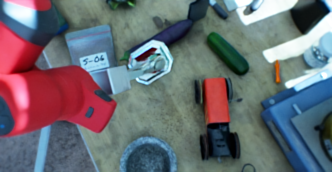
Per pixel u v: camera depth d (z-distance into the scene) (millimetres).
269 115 780
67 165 1575
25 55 461
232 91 798
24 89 430
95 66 844
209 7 933
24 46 448
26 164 1572
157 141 729
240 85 870
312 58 846
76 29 904
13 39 435
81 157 1586
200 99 807
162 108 847
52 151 1592
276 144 828
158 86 864
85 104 529
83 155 1589
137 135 825
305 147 740
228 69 882
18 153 1586
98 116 533
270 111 767
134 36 903
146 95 856
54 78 488
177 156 813
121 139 822
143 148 776
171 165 719
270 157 818
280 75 880
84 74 542
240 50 898
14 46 442
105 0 932
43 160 1388
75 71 533
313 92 777
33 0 438
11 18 416
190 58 888
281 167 812
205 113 808
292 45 906
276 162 815
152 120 837
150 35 905
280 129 760
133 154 767
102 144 817
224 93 781
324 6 803
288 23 924
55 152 1591
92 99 524
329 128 705
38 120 447
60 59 878
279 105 766
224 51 852
